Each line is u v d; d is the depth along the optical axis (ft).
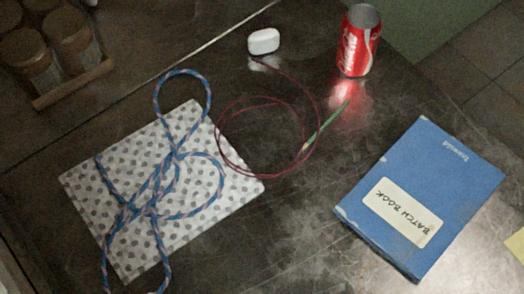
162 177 2.753
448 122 2.922
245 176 2.769
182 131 2.893
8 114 2.966
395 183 2.698
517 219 2.670
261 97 2.996
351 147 2.858
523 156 5.987
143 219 2.670
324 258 2.589
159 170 2.769
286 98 2.999
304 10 3.283
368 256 2.591
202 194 2.728
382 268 2.565
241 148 2.860
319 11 3.279
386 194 2.671
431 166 2.739
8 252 2.285
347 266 2.570
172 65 3.107
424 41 5.682
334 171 2.795
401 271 2.558
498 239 2.625
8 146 2.876
